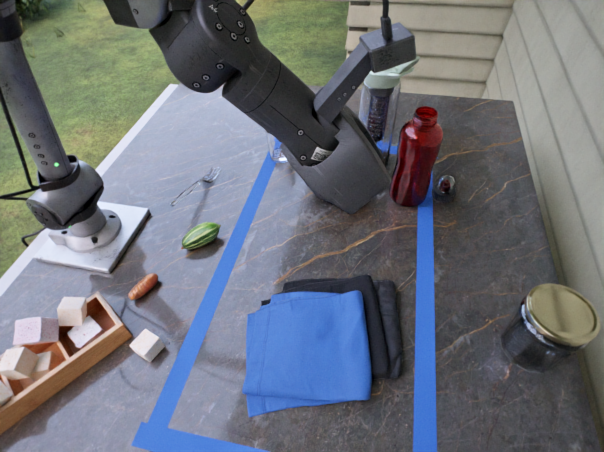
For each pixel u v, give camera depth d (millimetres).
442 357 566
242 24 343
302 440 501
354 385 524
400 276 662
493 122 948
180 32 337
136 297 638
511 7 1659
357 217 756
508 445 488
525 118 1286
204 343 595
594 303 765
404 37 342
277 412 525
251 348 579
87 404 541
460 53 1835
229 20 333
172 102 1069
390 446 492
